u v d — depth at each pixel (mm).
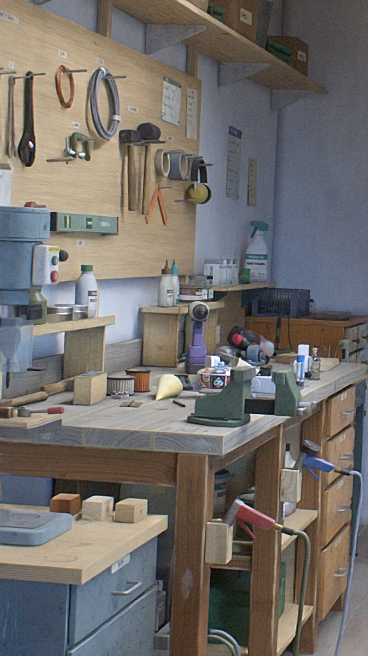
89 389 3557
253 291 6034
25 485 3829
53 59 3782
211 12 4782
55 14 3784
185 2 4297
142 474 3166
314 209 6706
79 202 4020
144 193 4516
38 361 3805
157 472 3161
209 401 3307
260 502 3909
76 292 3933
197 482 3134
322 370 4793
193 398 3816
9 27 3489
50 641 2597
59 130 3846
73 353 3970
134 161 4374
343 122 6690
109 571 2781
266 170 6534
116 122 4207
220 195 5735
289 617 4379
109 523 2994
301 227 6714
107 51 4199
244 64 5618
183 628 3135
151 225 4694
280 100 6569
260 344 4992
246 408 3310
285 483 3908
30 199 3666
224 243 5830
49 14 3741
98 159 4161
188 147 5089
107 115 4222
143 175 4588
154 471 3162
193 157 4979
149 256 4687
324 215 6698
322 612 4600
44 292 3906
